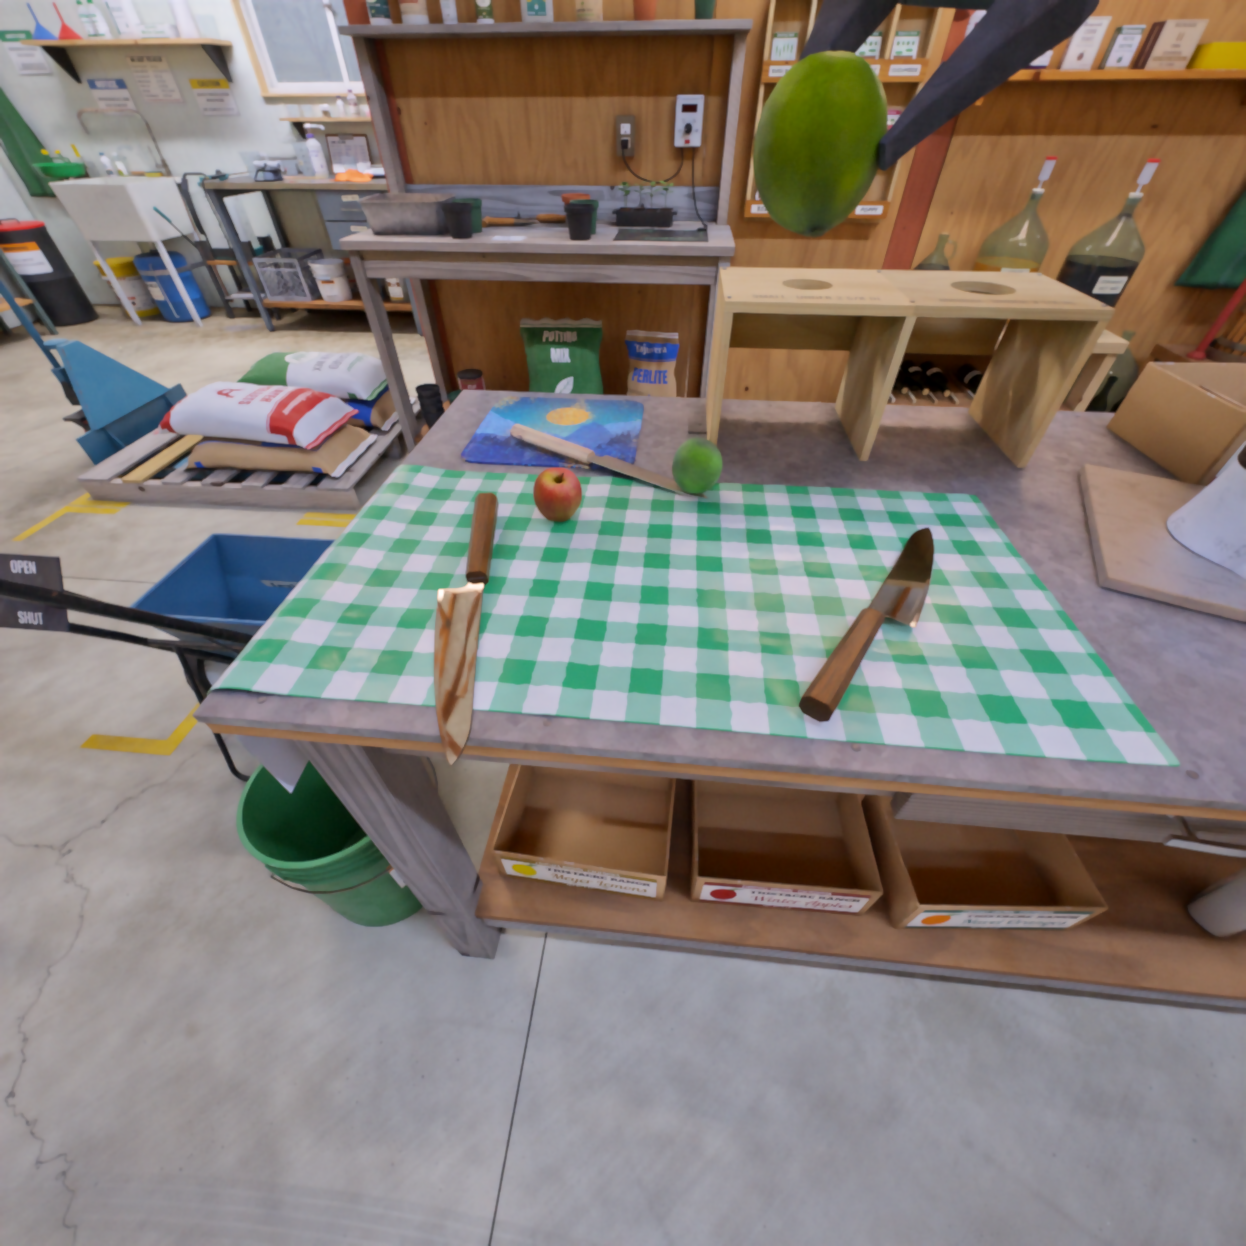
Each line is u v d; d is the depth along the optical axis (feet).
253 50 11.589
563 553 2.039
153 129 12.566
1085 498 2.294
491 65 6.480
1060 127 6.377
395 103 6.808
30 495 7.828
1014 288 2.302
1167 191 6.676
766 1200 2.754
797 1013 3.323
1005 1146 2.895
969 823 1.720
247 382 8.230
